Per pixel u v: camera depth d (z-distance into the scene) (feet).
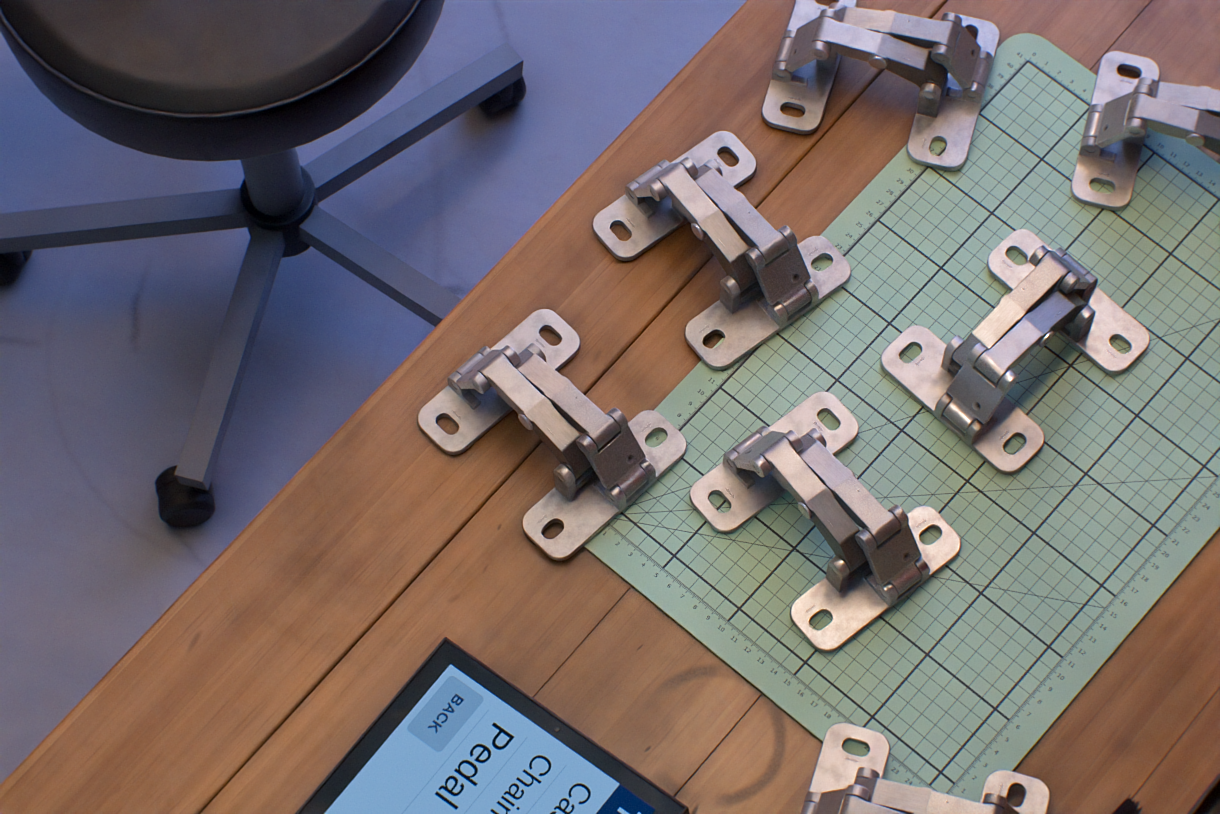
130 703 5.631
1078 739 5.598
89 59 7.243
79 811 5.545
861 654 5.657
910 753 5.577
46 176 9.331
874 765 5.545
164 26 7.270
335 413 8.997
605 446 5.682
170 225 8.872
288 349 9.085
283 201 8.702
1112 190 6.062
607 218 6.029
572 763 5.500
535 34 9.537
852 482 5.618
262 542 5.763
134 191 9.308
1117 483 5.799
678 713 5.620
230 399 8.669
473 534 5.769
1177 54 6.203
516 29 9.544
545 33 9.538
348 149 8.933
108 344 9.093
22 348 9.088
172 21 7.274
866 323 5.941
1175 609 5.703
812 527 5.763
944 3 6.260
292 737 5.603
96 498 8.886
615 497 5.720
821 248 5.988
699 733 5.604
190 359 9.072
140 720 5.617
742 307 5.936
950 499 5.786
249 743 5.598
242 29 7.266
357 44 7.277
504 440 5.850
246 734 5.606
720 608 5.696
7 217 8.916
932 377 5.872
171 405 9.009
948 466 5.815
